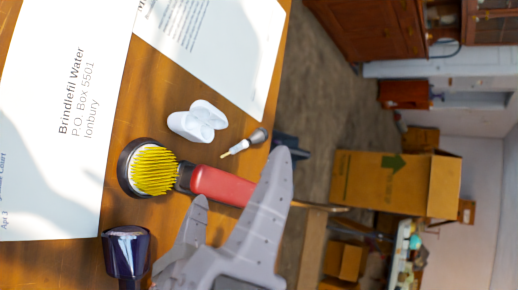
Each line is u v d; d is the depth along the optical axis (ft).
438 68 10.133
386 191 8.470
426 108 13.877
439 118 18.915
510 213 16.085
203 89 1.241
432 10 7.508
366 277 15.474
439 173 7.554
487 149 20.786
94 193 0.865
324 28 8.463
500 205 19.455
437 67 10.156
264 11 1.572
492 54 9.105
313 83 8.040
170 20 1.069
